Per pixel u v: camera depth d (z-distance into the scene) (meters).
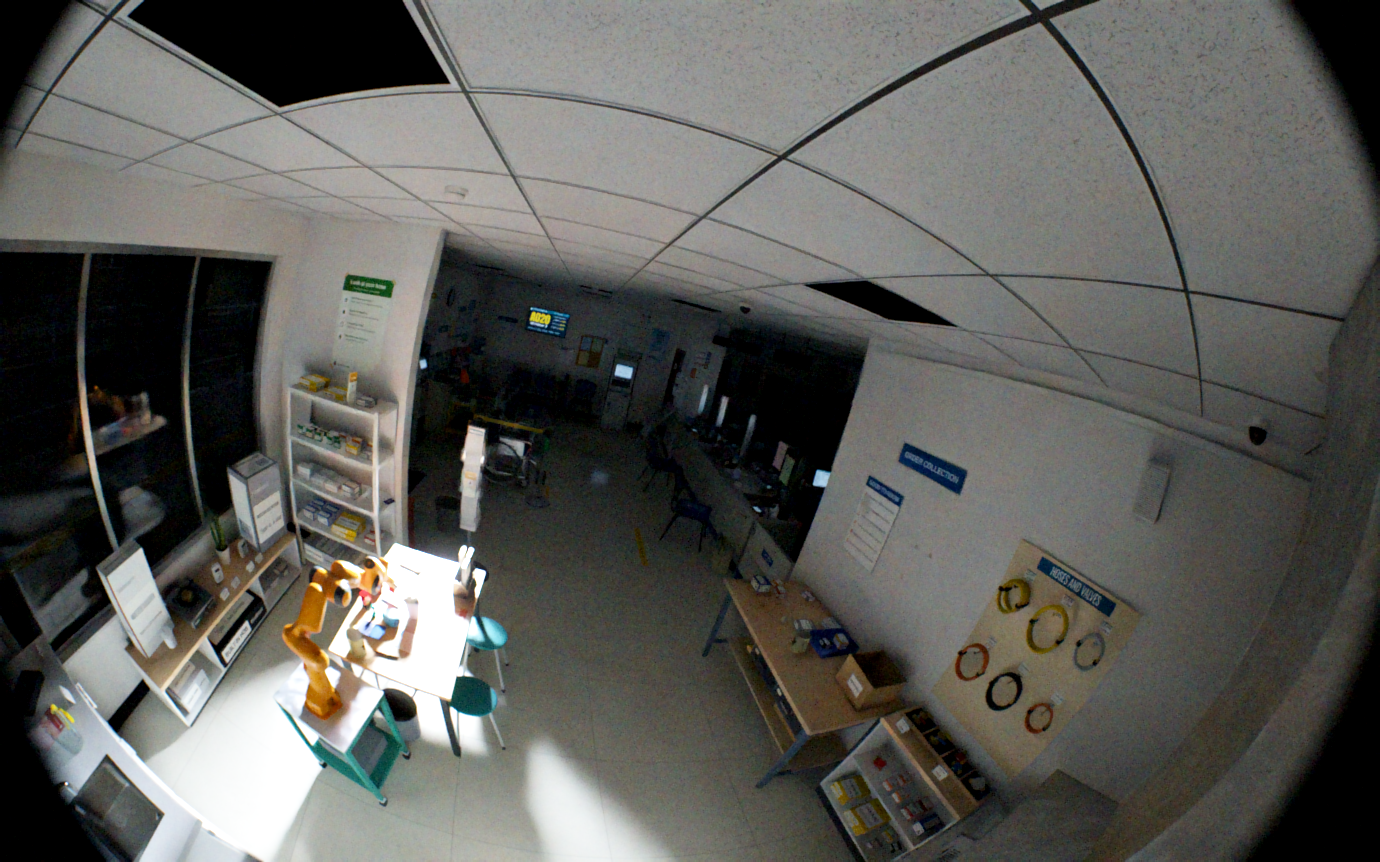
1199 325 0.262
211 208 0.858
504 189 1.300
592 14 0.326
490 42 0.378
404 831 0.690
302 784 0.540
